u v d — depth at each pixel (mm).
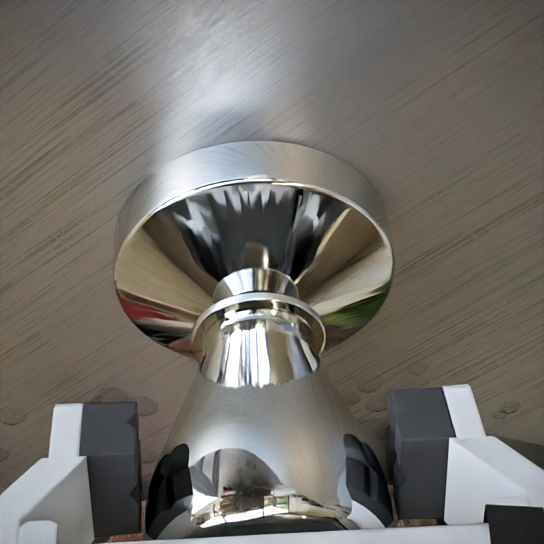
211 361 267
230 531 233
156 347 327
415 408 249
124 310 298
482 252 308
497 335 330
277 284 281
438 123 279
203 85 268
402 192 293
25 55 261
